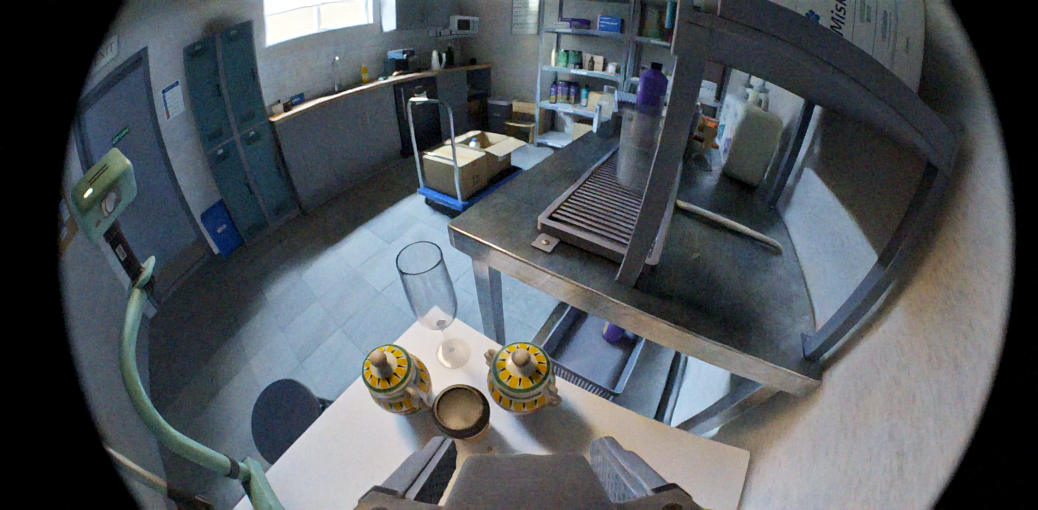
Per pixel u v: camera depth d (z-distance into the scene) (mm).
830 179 323
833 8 82
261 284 1287
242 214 1390
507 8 2620
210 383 659
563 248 383
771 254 395
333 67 1889
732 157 614
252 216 1485
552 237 394
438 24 2463
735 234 436
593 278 341
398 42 2431
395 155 2655
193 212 1112
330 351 1060
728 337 270
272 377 859
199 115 769
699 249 396
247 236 1477
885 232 158
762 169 575
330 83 1999
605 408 353
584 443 312
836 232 284
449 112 1383
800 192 450
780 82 309
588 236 371
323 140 1810
